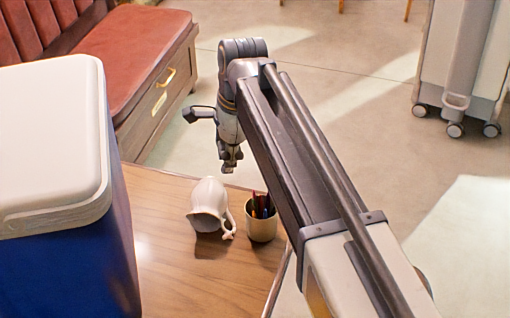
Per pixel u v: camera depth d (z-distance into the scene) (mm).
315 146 582
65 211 762
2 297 864
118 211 917
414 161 2419
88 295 906
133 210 1242
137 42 2278
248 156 2457
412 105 2699
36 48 2104
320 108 2688
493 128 2478
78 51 2254
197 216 1203
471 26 2100
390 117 2634
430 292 965
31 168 796
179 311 1056
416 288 482
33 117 881
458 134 2499
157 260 1144
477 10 2047
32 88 938
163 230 1200
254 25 3252
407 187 2308
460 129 2479
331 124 2603
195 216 1192
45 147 828
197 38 3160
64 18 2239
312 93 2773
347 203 521
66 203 763
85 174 785
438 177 2346
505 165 2391
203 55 3032
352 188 587
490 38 2112
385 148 2481
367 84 2823
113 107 1981
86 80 950
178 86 2538
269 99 708
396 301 440
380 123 2604
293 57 3004
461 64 2225
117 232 865
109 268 878
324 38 3140
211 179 1219
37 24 2101
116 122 1983
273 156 629
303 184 594
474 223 2160
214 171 2394
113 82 2084
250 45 821
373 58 2993
